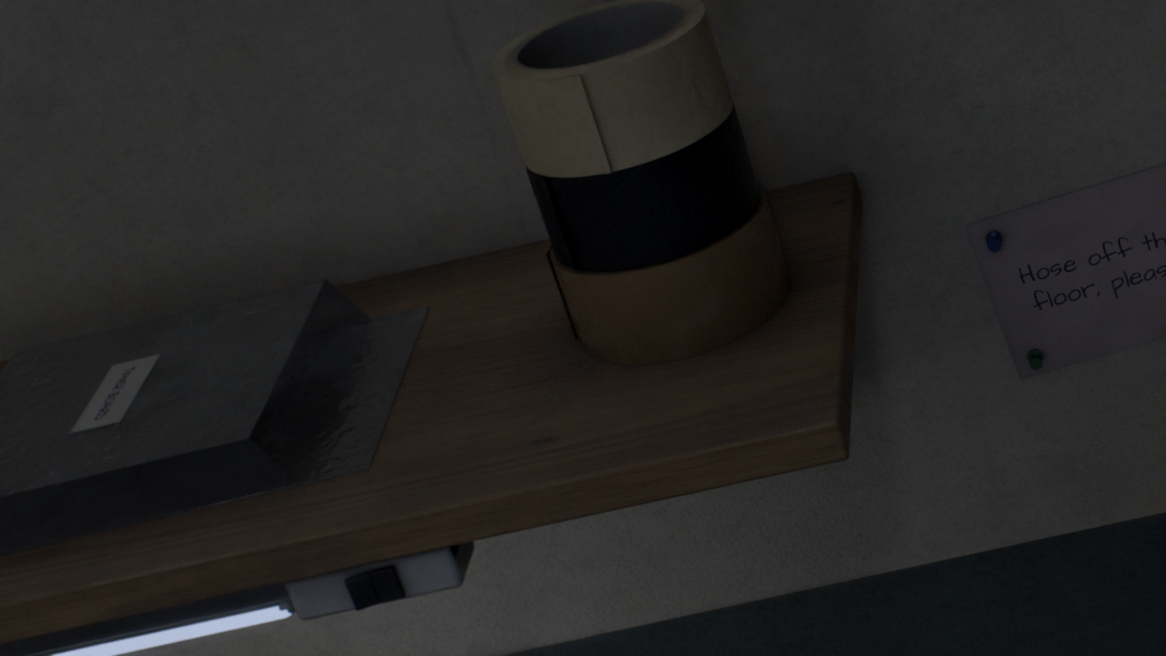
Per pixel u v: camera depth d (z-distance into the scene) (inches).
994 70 47.13
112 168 46.93
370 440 41.06
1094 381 50.30
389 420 41.65
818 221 45.75
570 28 42.09
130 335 45.07
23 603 38.45
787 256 44.50
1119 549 52.16
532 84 39.34
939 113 47.45
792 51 46.70
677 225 40.48
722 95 40.98
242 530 38.95
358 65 46.31
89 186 47.07
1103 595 52.65
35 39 45.70
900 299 49.20
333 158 47.11
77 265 47.79
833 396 38.70
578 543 51.28
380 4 45.80
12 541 39.92
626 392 40.57
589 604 51.97
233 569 38.40
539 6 46.00
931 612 52.58
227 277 48.09
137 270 47.91
